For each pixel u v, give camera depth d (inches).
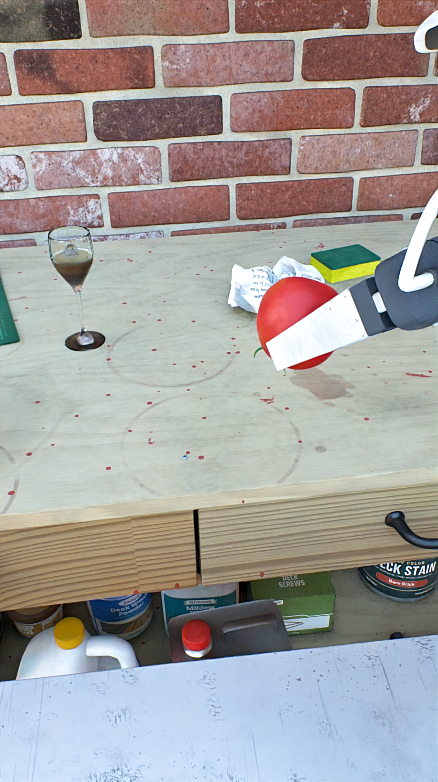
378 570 50.17
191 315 33.05
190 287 35.70
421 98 41.61
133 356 29.92
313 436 24.88
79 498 22.38
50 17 36.49
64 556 24.90
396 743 16.45
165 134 40.74
